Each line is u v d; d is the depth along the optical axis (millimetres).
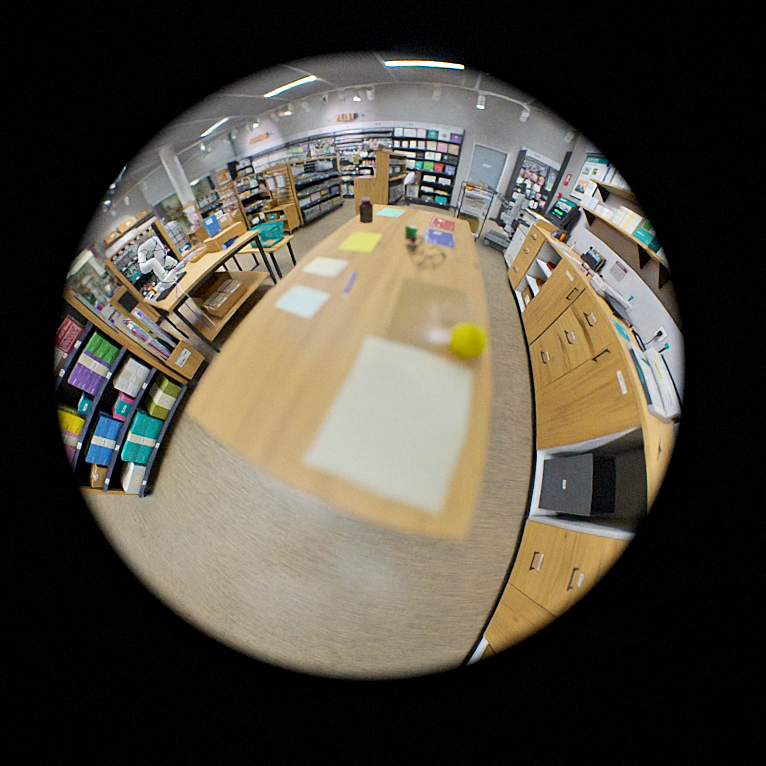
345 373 379
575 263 858
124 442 606
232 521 808
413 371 378
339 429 322
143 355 765
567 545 346
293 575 663
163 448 994
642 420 253
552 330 1063
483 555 695
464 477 272
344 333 431
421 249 648
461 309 472
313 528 849
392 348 406
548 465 817
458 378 368
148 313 1586
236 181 2330
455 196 3646
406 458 294
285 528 834
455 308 474
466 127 1862
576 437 631
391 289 510
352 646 360
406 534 831
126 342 613
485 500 894
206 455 1026
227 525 786
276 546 762
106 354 481
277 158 3403
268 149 3119
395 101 1711
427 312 463
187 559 552
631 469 357
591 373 628
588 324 683
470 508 242
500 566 623
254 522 830
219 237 1080
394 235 718
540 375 1137
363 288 514
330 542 807
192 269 1056
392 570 707
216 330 1334
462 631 371
